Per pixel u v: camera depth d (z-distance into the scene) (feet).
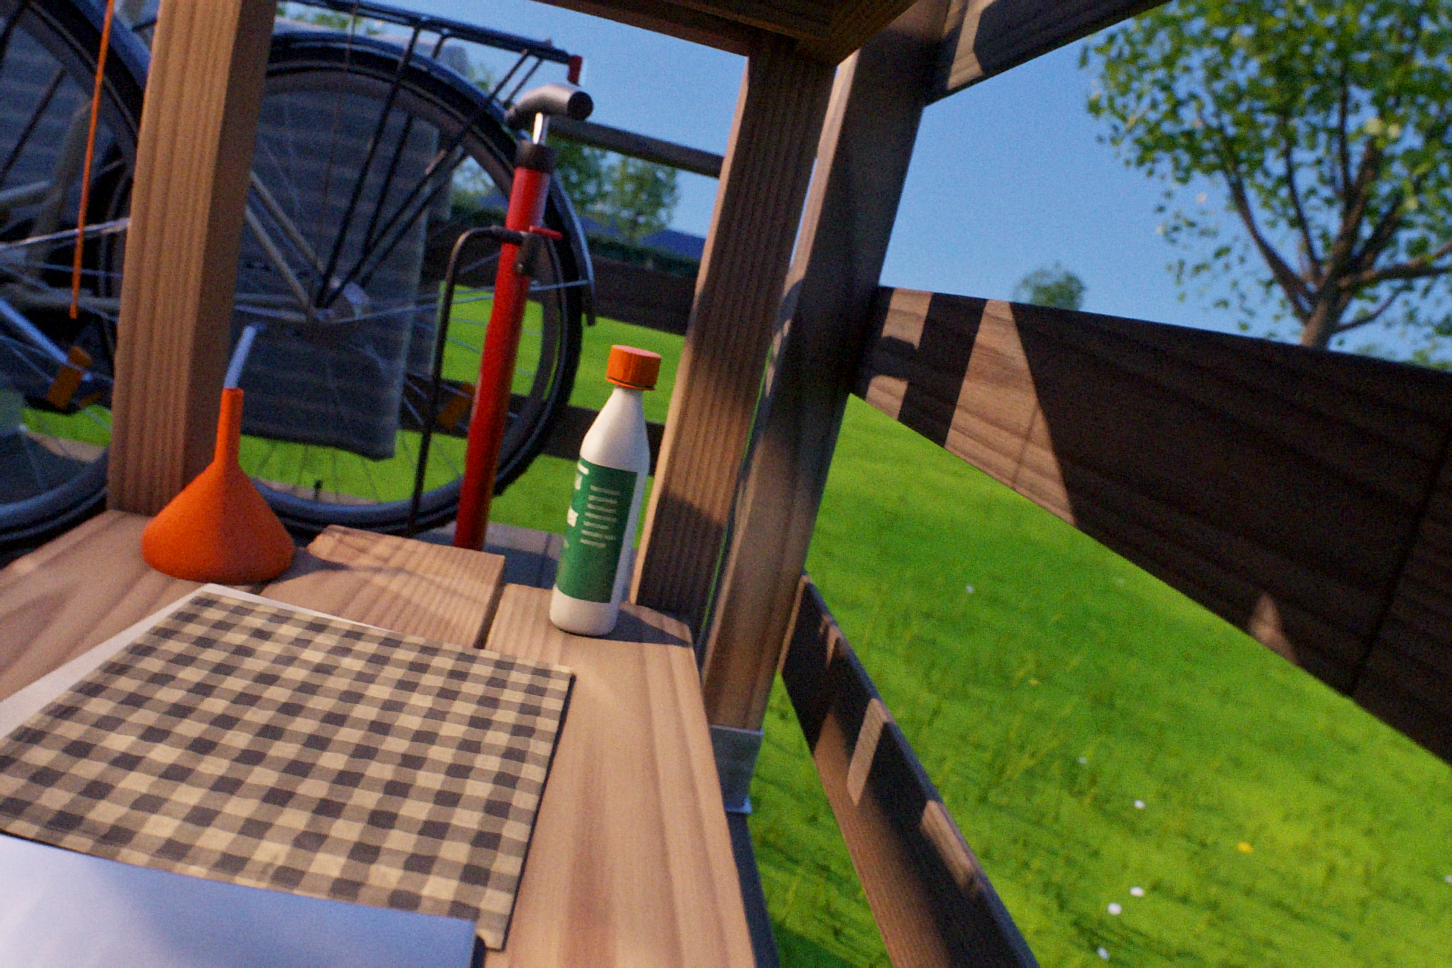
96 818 1.052
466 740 1.464
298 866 1.084
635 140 4.420
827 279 2.506
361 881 1.090
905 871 1.641
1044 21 1.739
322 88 3.541
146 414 1.986
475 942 0.971
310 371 4.361
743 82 2.095
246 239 3.798
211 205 1.891
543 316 3.992
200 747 1.256
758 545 2.688
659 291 4.914
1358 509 0.821
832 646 2.315
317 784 1.253
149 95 1.810
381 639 1.728
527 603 2.099
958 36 2.243
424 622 1.874
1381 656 0.762
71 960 0.754
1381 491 0.797
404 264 4.250
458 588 2.088
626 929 1.147
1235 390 1.030
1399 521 0.771
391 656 1.673
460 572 2.184
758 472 2.629
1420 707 0.710
